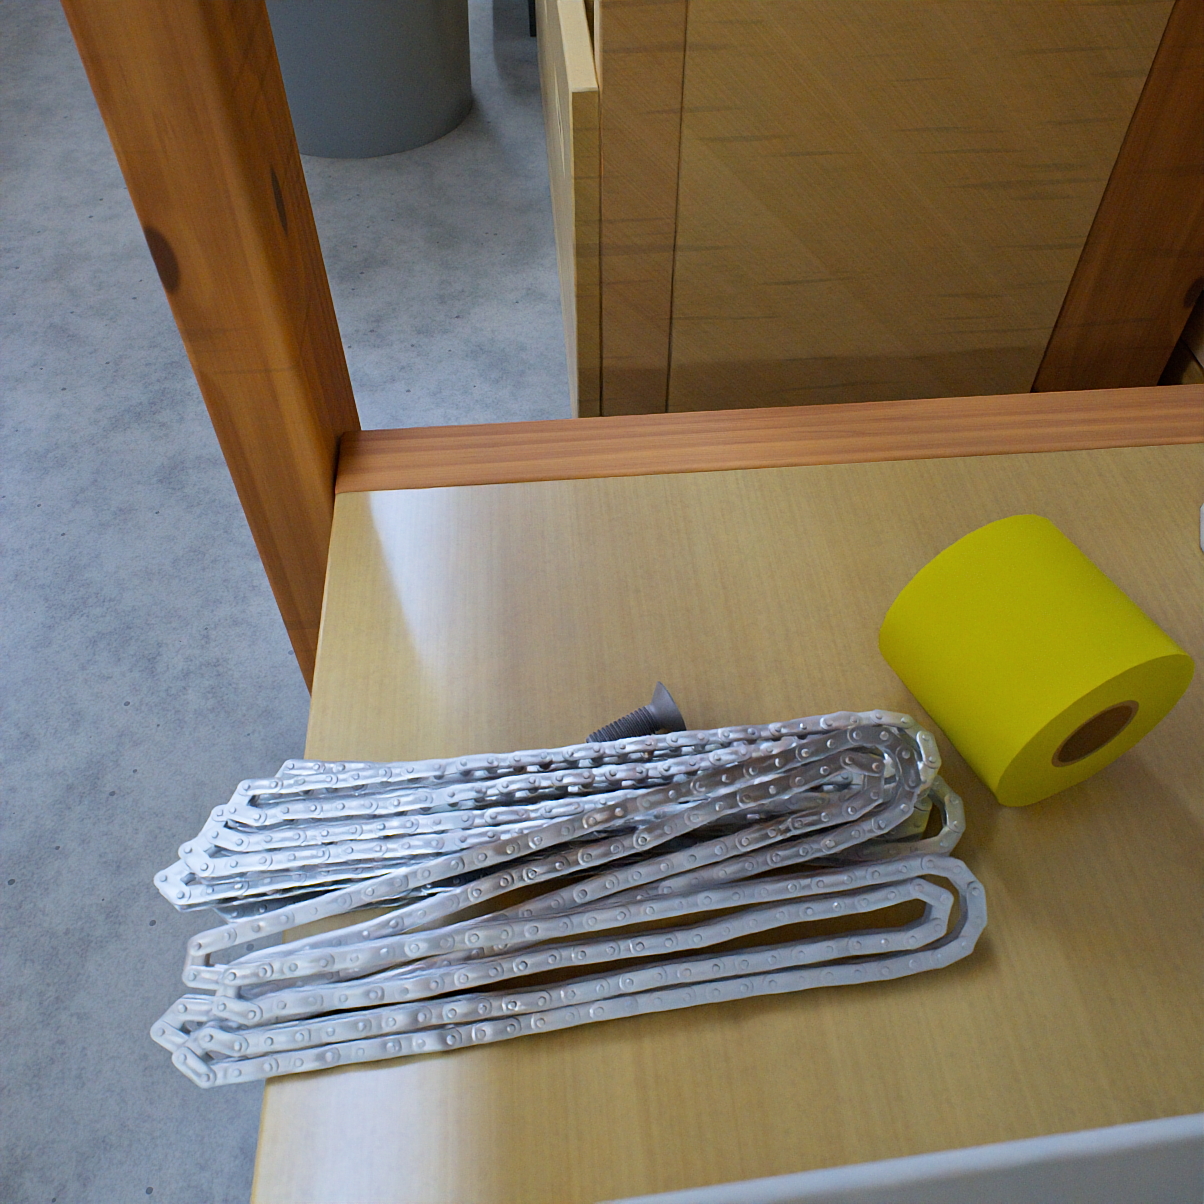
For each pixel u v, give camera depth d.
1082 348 0.708
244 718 0.660
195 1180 0.493
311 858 0.300
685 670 0.370
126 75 0.306
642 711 0.344
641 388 0.705
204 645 0.698
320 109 1.082
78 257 1.003
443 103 1.130
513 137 1.153
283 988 0.289
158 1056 0.529
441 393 0.867
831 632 0.381
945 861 0.300
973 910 0.299
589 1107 0.278
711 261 0.637
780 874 0.320
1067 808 0.334
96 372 0.888
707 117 0.571
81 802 0.622
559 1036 0.290
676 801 0.302
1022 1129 0.274
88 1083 0.521
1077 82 0.573
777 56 0.550
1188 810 0.334
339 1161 0.270
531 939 0.288
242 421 0.402
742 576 0.399
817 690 0.365
